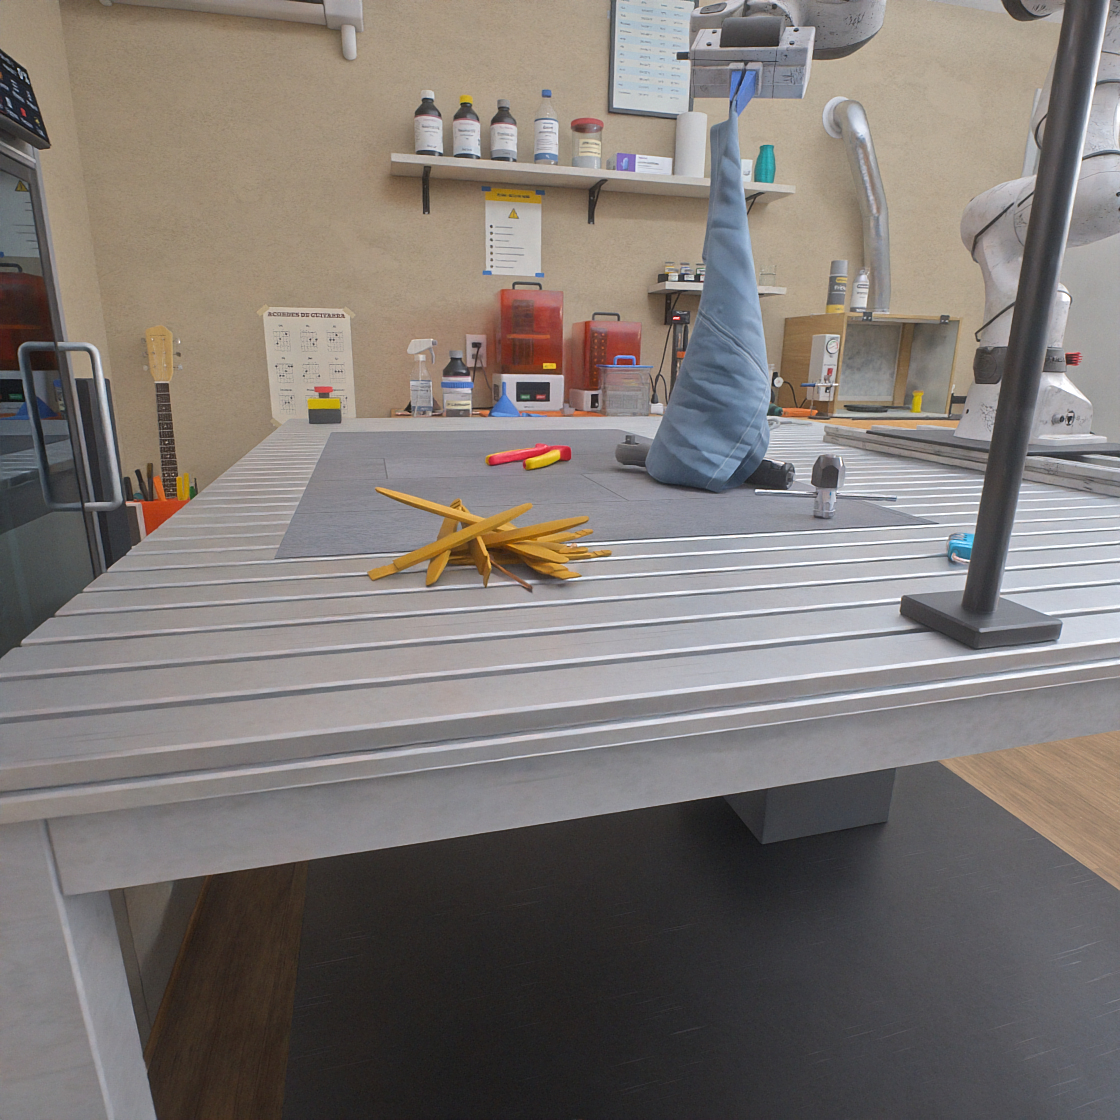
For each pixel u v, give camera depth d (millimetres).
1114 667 394
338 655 356
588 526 637
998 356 1057
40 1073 299
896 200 2944
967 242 1114
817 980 898
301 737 283
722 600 448
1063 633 401
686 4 2549
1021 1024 838
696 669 347
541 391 2522
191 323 2467
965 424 1115
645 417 1869
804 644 391
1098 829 1566
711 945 950
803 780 368
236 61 2291
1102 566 539
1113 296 2742
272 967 1180
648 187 2600
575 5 2475
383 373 2660
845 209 2904
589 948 943
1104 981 898
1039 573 518
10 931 279
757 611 431
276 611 416
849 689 351
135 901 1004
